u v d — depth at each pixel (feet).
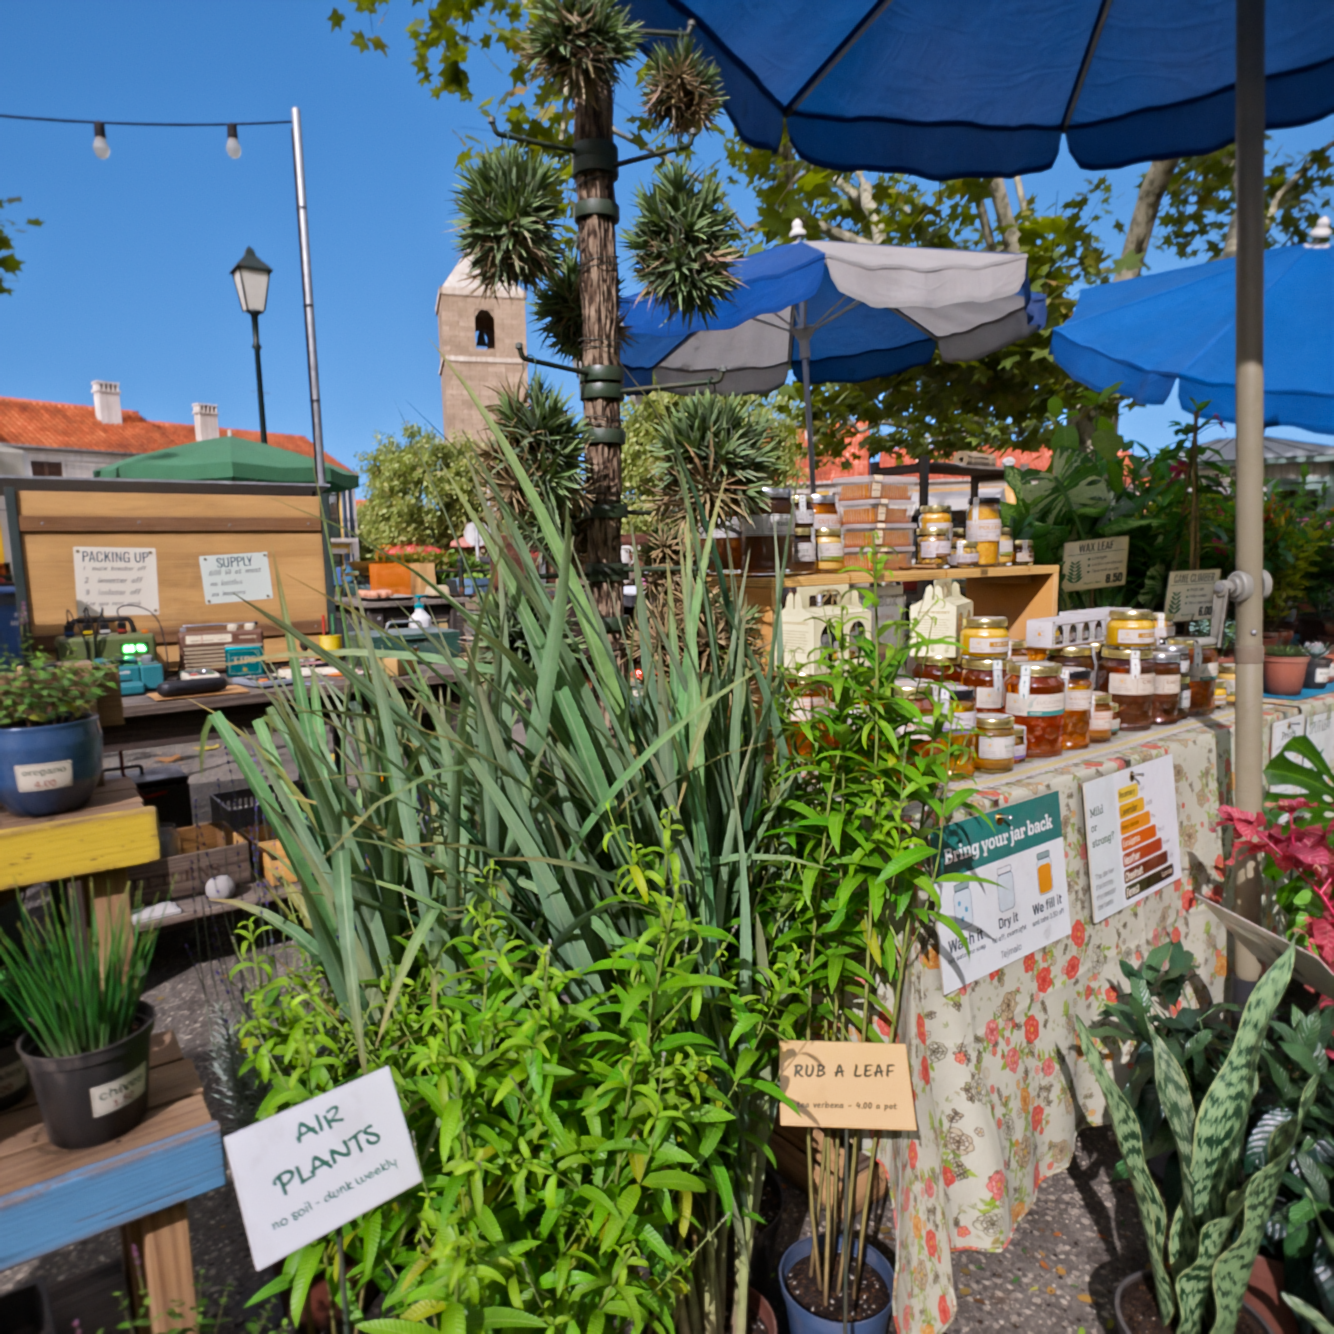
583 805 3.343
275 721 3.662
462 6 27.972
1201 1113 3.581
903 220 18.775
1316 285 10.323
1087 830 4.429
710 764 3.522
